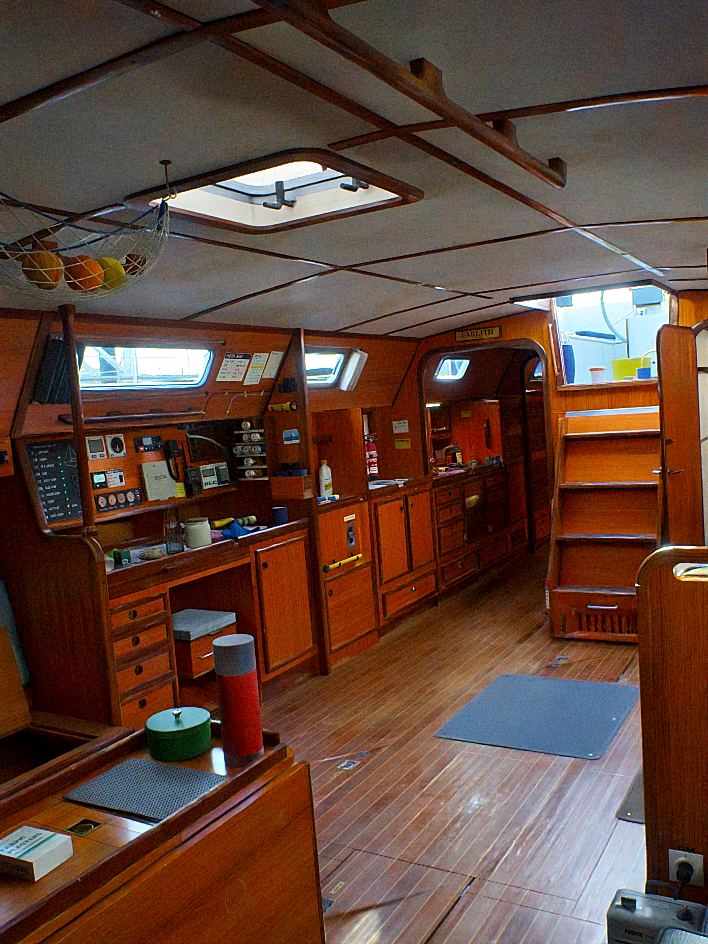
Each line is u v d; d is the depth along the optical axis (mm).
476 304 4589
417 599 5429
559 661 4373
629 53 1176
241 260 2764
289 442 4400
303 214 2261
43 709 3258
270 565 4094
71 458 3661
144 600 3344
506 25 1090
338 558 4626
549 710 3696
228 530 4031
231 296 3306
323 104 1429
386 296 3887
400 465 5774
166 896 1350
